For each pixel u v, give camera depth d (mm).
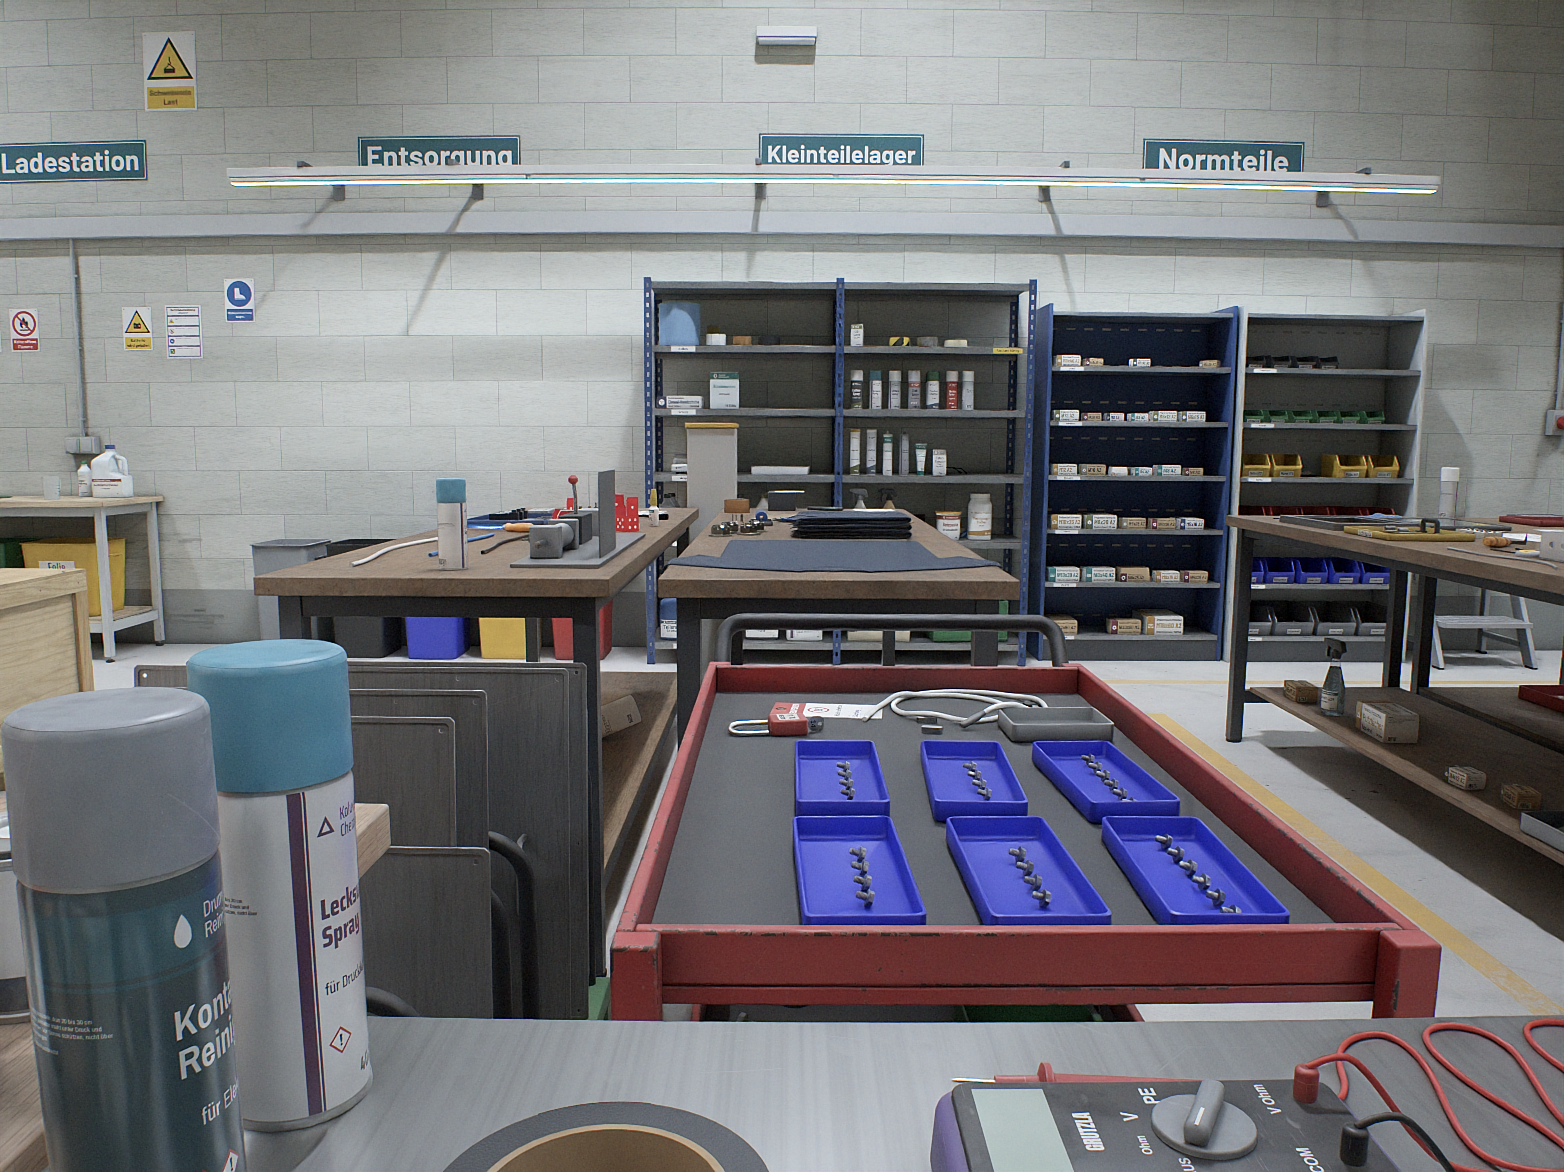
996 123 6169
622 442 6399
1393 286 6274
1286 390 6346
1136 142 6179
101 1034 360
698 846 973
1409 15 6083
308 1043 472
